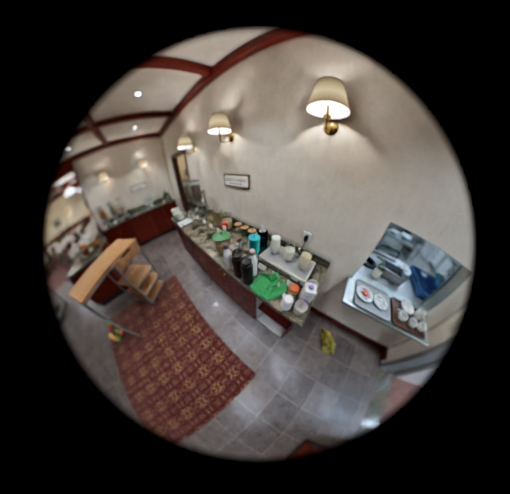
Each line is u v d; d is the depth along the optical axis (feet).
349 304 2.348
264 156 2.981
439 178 0.698
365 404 1.427
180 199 9.902
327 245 3.106
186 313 4.643
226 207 5.439
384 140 1.166
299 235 3.594
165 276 6.192
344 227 2.563
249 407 2.058
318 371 2.914
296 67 1.107
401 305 1.888
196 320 4.454
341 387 2.260
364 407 1.346
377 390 1.669
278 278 2.805
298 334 4.144
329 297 3.905
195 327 4.202
